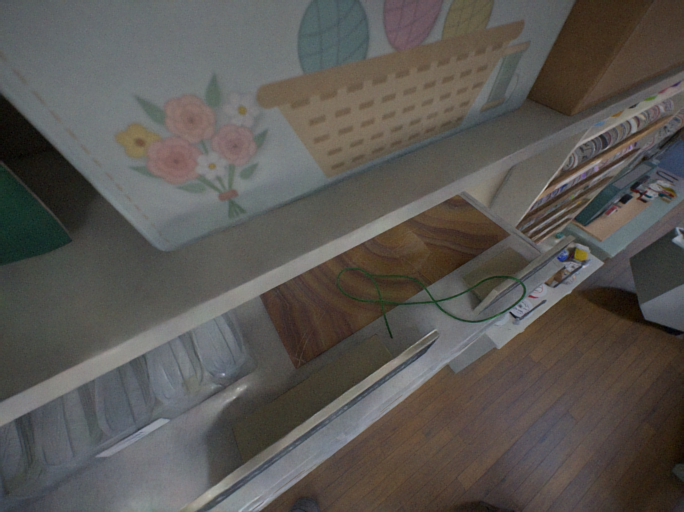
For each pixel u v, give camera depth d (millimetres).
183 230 176
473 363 2101
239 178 172
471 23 186
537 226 1296
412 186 232
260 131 158
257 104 147
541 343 2190
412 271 612
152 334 161
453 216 713
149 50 110
